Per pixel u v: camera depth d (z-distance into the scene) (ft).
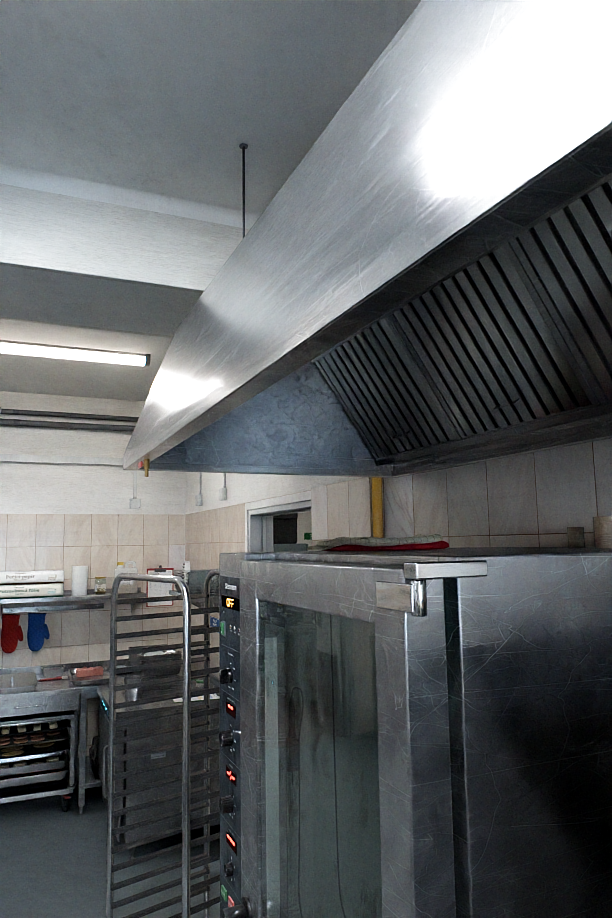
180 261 7.878
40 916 10.654
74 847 13.142
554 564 3.351
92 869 12.228
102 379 16.249
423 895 2.839
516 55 1.690
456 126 1.880
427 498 7.798
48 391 17.395
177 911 10.776
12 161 6.980
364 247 2.209
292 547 15.595
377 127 2.728
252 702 4.729
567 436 5.603
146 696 14.006
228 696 5.407
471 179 1.679
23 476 17.231
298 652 5.113
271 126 6.485
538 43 1.595
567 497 5.812
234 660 5.296
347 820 5.108
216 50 5.458
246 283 4.181
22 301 8.194
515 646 3.186
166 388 5.873
